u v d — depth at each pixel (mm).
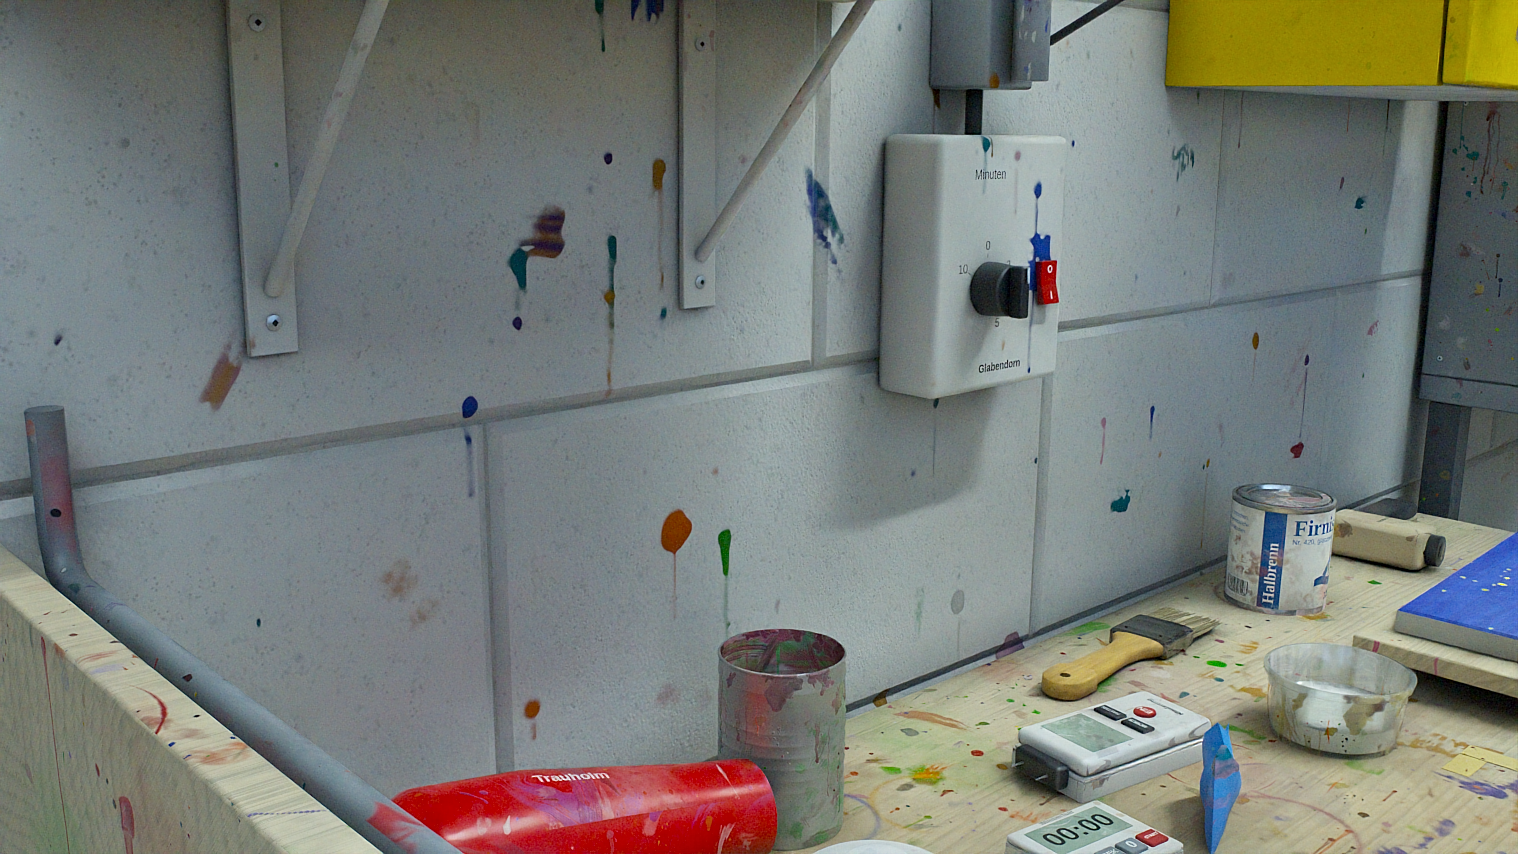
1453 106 1489
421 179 690
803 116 859
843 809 845
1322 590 1191
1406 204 1485
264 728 430
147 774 394
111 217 592
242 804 344
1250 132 1232
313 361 667
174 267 614
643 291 797
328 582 692
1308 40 1031
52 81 567
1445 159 1503
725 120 817
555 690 800
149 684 417
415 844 362
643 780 728
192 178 613
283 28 630
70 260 584
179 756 371
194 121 610
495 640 772
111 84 583
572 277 762
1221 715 982
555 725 805
